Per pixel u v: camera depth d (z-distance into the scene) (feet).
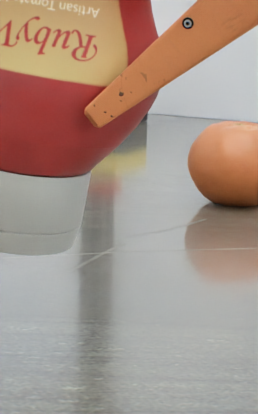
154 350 1.394
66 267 1.818
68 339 1.428
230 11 1.150
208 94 4.333
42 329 1.468
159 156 3.202
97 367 1.321
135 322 1.514
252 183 2.366
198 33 1.166
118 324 1.502
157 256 1.919
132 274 1.785
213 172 2.375
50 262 1.849
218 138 2.384
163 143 3.510
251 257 1.935
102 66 1.234
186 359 1.362
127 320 1.523
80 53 1.226
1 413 1.164
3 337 1.428
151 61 1.188
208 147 2.389
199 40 1.168
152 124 4.066
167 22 4.379
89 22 1.230
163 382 1.276
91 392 1.236
